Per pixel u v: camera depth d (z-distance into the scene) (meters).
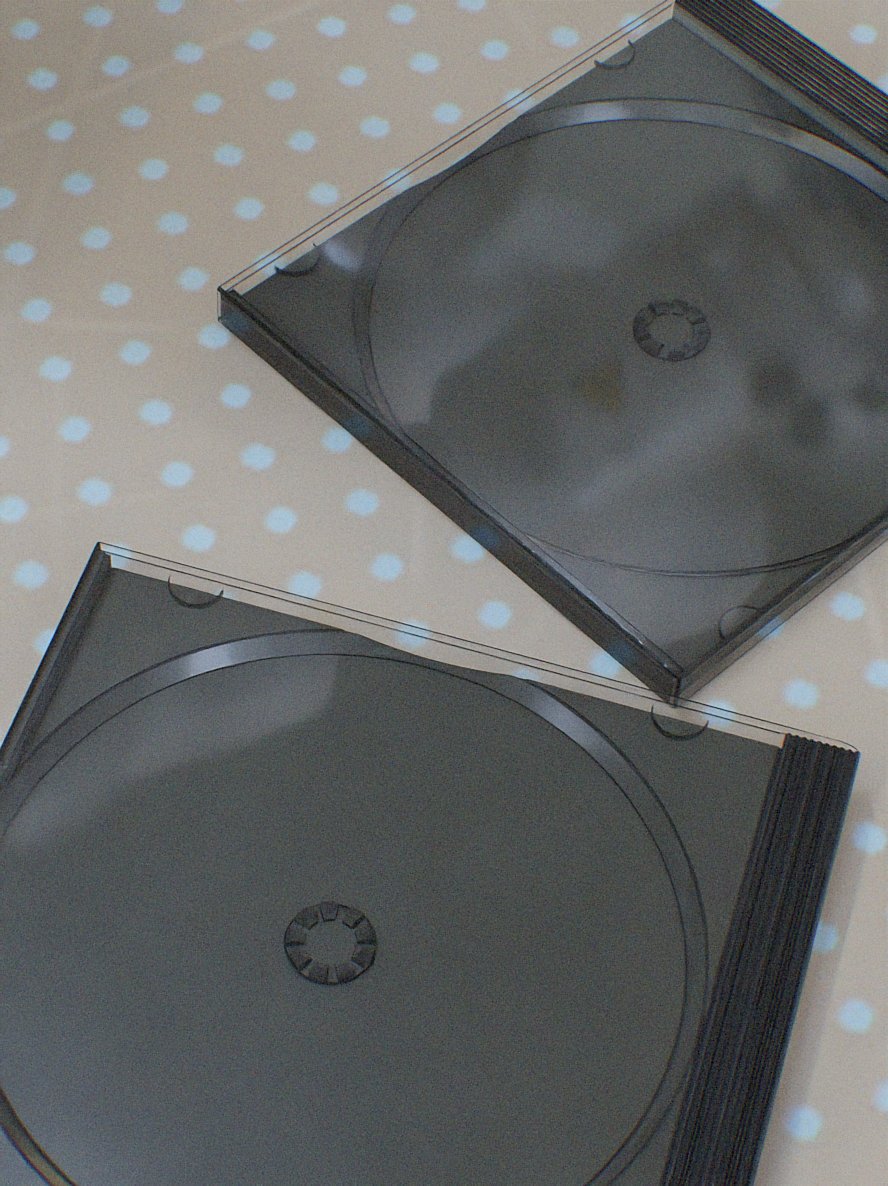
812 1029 0.480
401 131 0.603
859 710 0.519
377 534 0.539
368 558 0.535
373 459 0.549
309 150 0.598
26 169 0.592
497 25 0.624
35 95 0.605
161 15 0.621
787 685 0.522
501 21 0.625
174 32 0.618
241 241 0.582
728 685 0.521
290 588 0.530
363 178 0.594
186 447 0.549
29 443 0.548
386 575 0.533
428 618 0.527
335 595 0.530
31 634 0.521
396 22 0.623
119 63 0.611
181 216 0.585
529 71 0.616
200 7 0.623
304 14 0.623
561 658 0.523
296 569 0.533
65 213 0.585
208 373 0.561
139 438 0.550
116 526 0.537
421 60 0.616
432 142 0.601
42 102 0.603
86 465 0.545
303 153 0.598
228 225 0.585
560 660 0.523
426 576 0.533
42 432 0.550
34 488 0.542
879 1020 0.482
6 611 0.524
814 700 0.520
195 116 0.603
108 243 0.580
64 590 0.528
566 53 0.619
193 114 0.603
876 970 0.487
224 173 0.593
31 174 0.591
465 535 0.539
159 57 0.613
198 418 0.554
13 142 0.596
